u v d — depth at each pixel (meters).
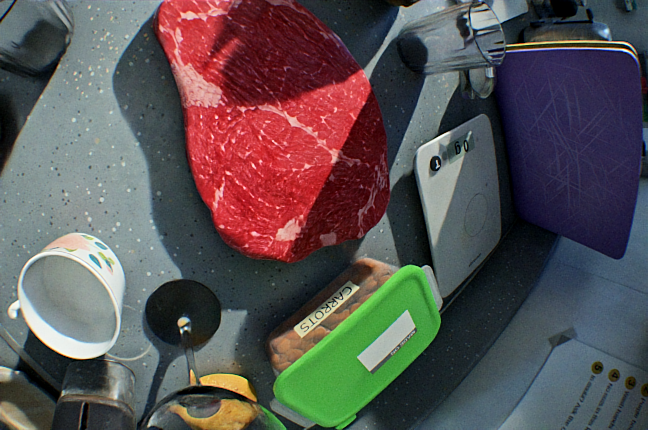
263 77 0.196
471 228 0.367
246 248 0.218
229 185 0.203
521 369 0.284
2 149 0.112
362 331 0.222
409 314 0.248
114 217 0.177
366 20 0.243
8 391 0.115
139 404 0.206
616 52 0.152
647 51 0.984
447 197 0.325
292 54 0.202
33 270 0.121
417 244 0.341
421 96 0.297
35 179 0.135
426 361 0.349
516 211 0.452
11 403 0.114
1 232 0.121
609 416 0.151
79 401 0.126
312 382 0.210
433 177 0.305
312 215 0.241
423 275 0.244
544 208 0.383
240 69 0.185
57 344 0.123
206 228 0.217
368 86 0.242
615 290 0.272
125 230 0.183
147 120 0.176
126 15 0.143
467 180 0.340
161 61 0.169
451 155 0.313
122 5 0.138
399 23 0.262
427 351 0.362
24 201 0.132
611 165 0.230
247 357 0.259
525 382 0.266
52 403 0.142
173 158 0.193
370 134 0.254
